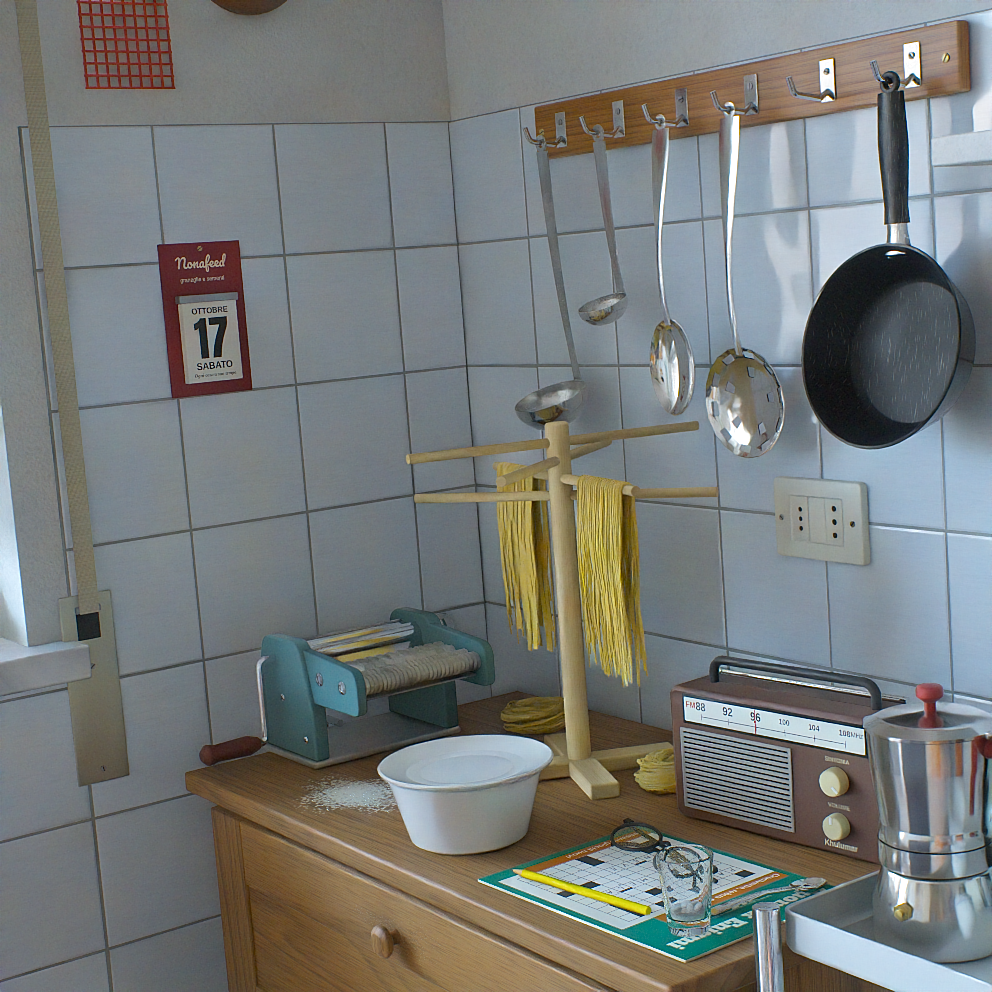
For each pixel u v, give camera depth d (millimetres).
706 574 1827
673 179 1787
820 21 1605
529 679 2122
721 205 1653
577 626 1730
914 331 1516
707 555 1822
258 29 1955
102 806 1896
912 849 1107
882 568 1622
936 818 1097
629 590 1621
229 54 1936
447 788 1492
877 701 1438
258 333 1970
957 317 1419
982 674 1542
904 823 1109
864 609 1648
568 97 1912
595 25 1867
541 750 1586
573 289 1948
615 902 1371
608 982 1277
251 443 1974
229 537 1965
